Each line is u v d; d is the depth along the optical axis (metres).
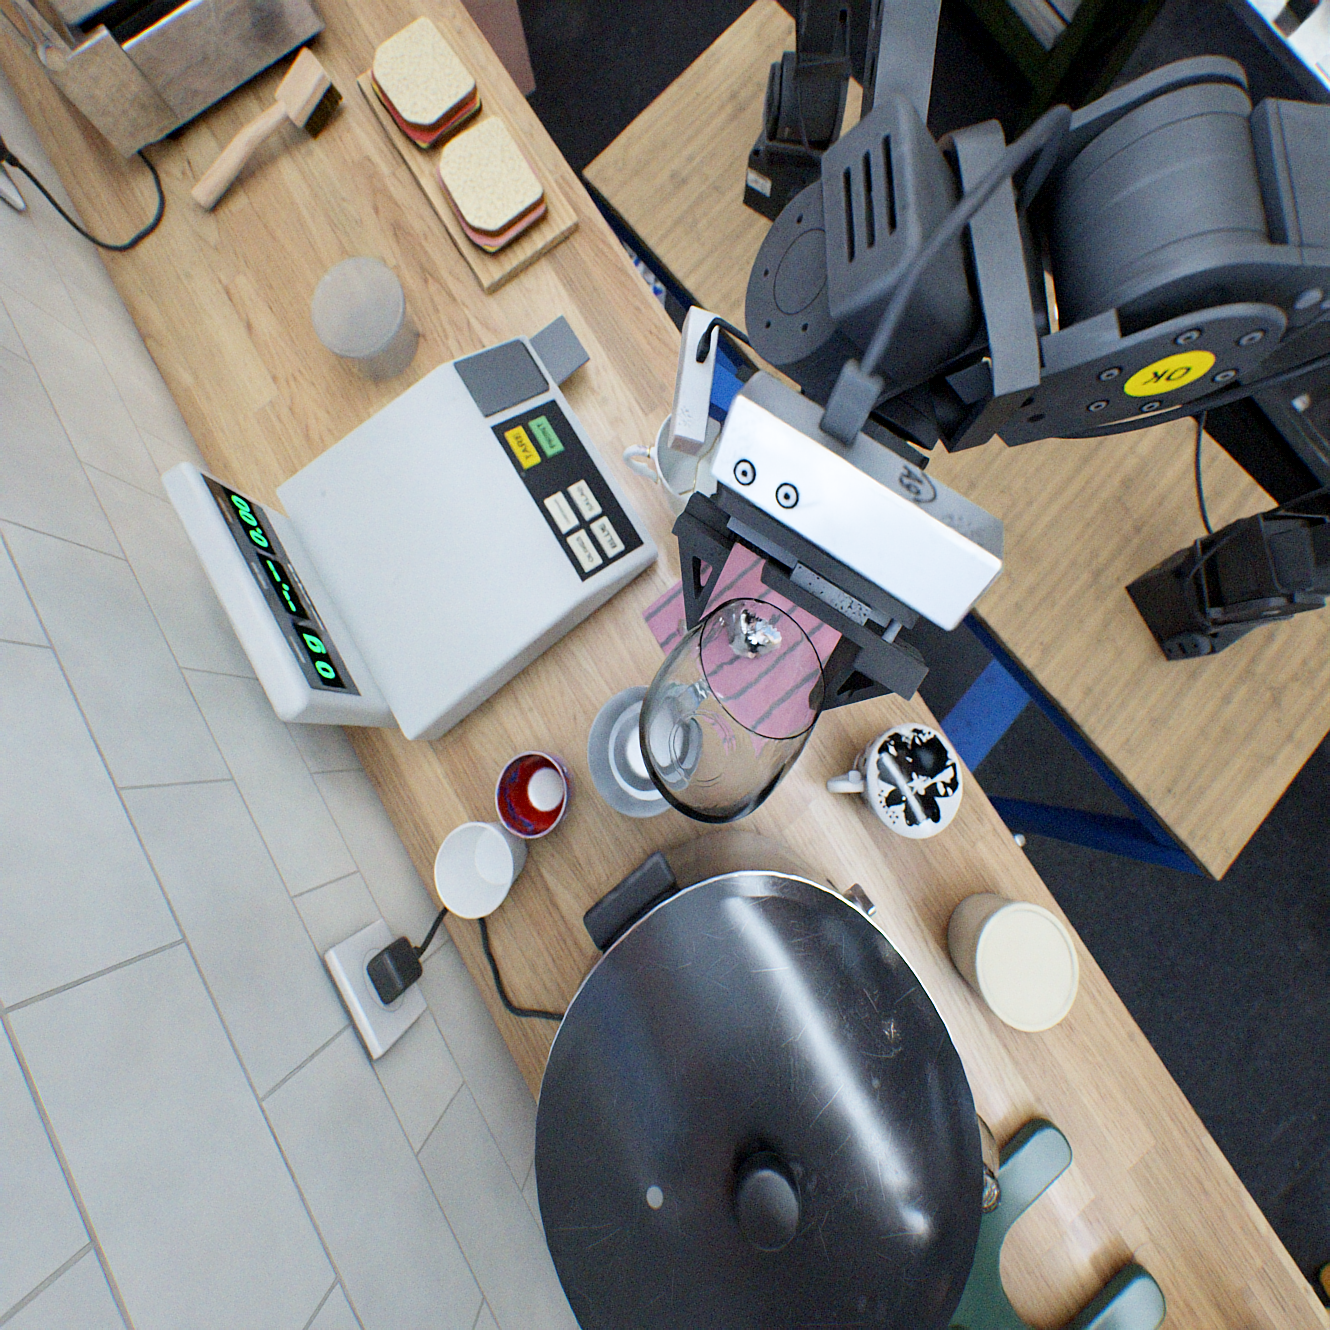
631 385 0.738
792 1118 0.378
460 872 0.614
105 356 0.649
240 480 0.724
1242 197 0.169
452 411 0.651
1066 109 0.153
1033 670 0.720
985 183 0.143
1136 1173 0.611
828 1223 0.371
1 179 0.628
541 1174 0.395
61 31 0.818
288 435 0.732
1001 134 0.186
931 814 0.558
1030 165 0.203
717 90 0.838
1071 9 1.579
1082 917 1.497
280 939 0.432
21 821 0.316
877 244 0.177
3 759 0.325
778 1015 0.391
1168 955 1.482
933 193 0.179
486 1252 0.449
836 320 0.189
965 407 0.238
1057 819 0.952
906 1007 0.404
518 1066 0.629
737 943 0.405
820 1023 0.392
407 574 0.626
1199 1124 0.617
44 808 0.331
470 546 0.629
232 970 0.383
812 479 0.171
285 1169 0.344
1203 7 1.281
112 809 0.367
